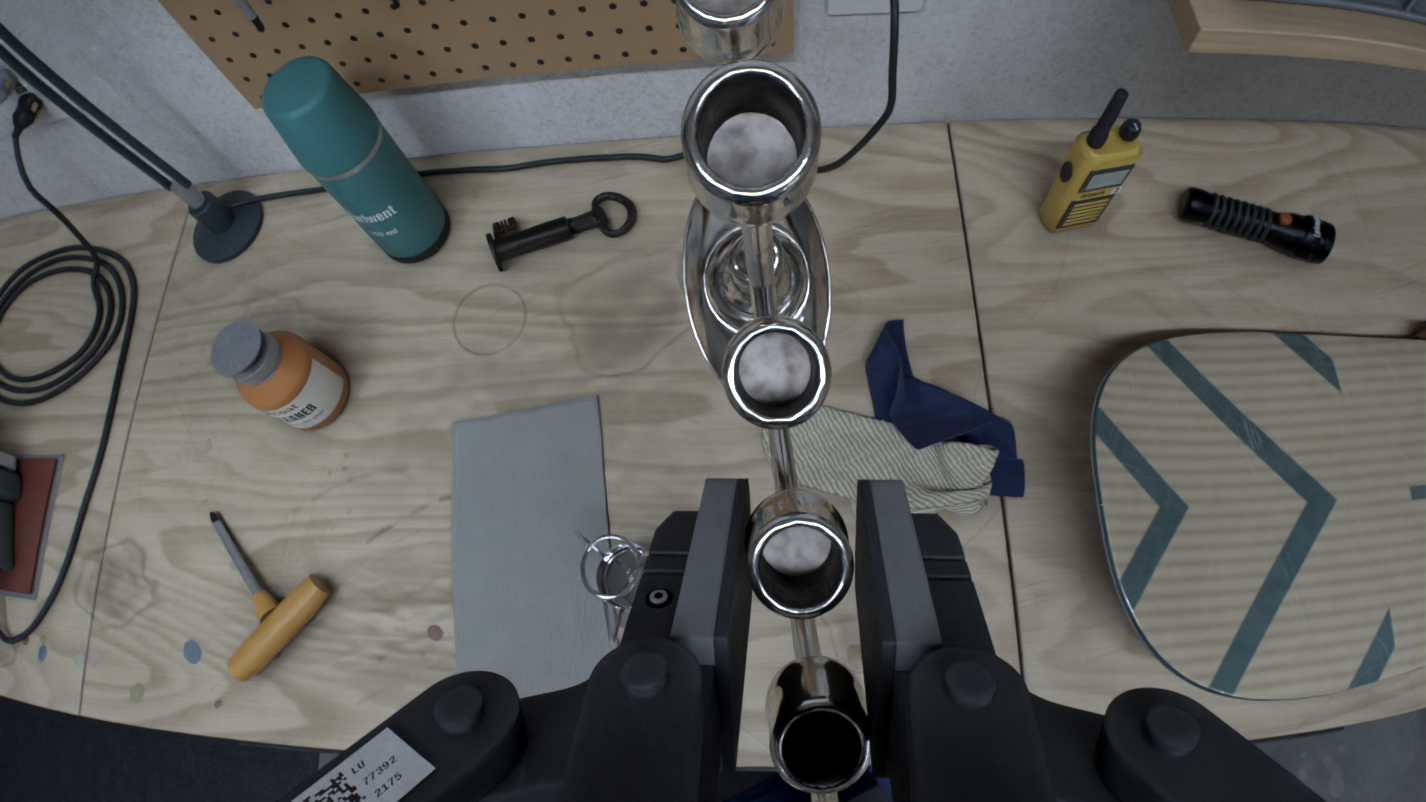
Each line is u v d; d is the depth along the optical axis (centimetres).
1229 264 63.2
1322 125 67.5
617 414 63.4
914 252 66.3
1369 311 60.4
